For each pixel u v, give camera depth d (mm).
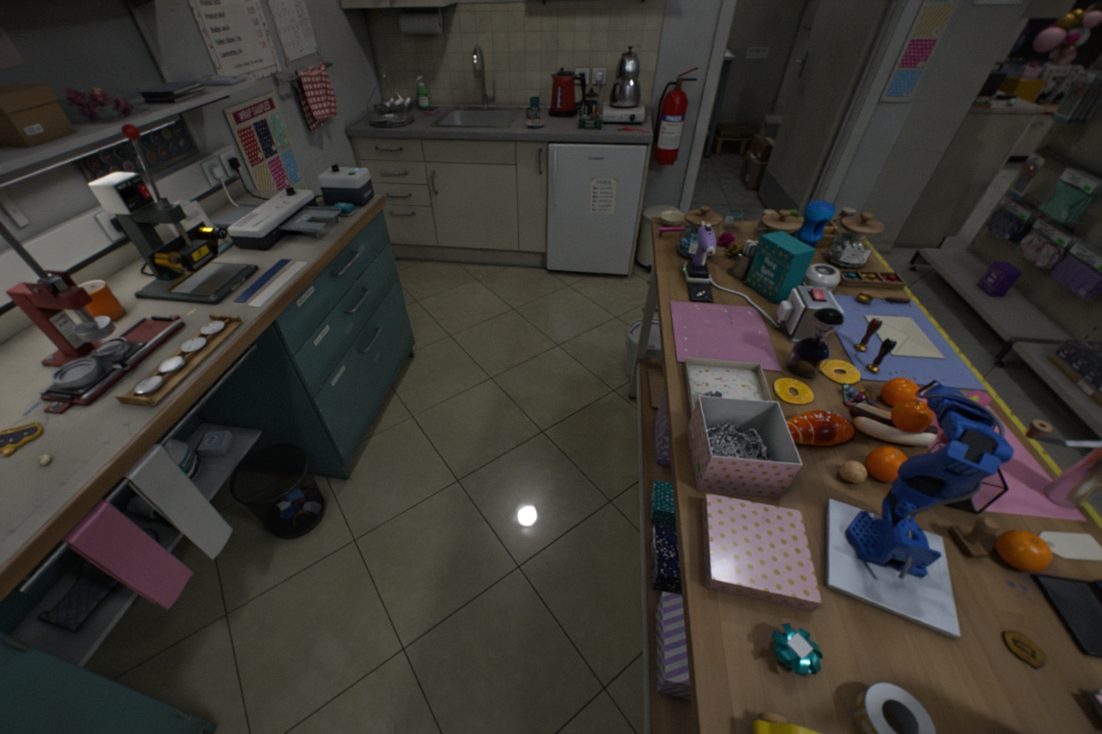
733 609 671
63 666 868
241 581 1616
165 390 1043
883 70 2547
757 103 4915
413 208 3005
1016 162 4481
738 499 768
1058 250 2270
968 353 2413
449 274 3165
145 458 1041
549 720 1298
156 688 1381
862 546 707
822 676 606
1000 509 778
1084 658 614
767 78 4755
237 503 1852
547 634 1463
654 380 1936
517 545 1688
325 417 1669
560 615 1505
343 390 1775
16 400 1043
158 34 1555
